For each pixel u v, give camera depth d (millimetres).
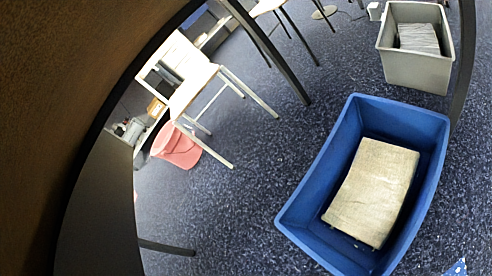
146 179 1866
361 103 518
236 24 3005
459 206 213
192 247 879
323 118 816
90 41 89
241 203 859
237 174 992
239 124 1241
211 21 2769
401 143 491
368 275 307
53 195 204
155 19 265
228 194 950
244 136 1136
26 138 53
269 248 628
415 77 479
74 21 50
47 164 120
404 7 524
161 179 1594
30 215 76
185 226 1019
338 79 871
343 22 1092
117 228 210
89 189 228
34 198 89
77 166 430
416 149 436
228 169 1063
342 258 392
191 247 884
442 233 224
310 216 577
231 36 2817
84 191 213
